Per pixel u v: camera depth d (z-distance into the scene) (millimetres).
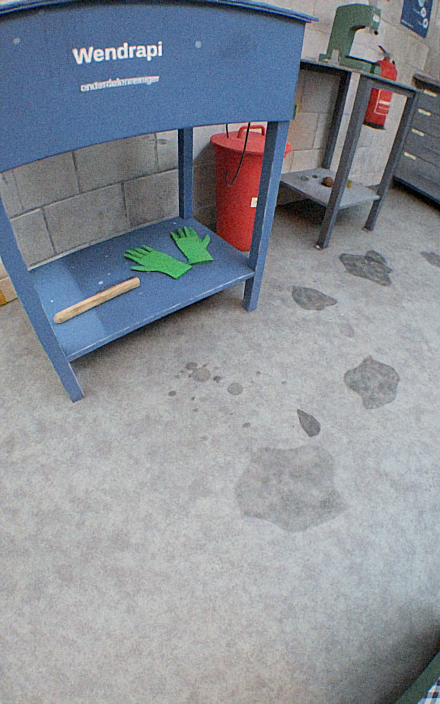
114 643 538
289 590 628
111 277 958
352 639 554
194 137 1134
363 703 455
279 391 953
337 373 1005
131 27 334
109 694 466
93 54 341
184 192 1107
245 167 1061
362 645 543
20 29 251
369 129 1661
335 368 1017
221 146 1020
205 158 1238
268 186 778
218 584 633
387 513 736
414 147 1811
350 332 1122
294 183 1432
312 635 565
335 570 654
